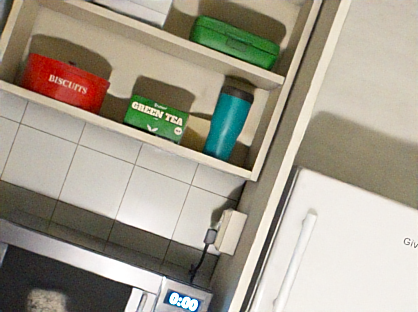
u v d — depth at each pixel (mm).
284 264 2214
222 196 2825
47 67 2461
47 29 2704
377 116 2887
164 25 2751
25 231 2284
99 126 2755
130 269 2325
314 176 2213
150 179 2792
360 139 2884
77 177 2761
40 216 2752
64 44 2713
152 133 2516
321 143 2867
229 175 2825
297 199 2210
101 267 2315
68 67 2458
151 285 2335
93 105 2519
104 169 2771
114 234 2785
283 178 2233
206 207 2820
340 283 2235
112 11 2514
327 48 2231
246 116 2585
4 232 2277
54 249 2296
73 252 2303
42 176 2747
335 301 2236
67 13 2661
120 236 2788
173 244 2812
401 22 2883
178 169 2802
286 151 2231
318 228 2221
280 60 2805
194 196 2813
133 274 2327
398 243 2250
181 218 2811
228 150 2574
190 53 2572
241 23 2783
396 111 2895
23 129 2732
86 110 2504
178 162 2801
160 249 2807
